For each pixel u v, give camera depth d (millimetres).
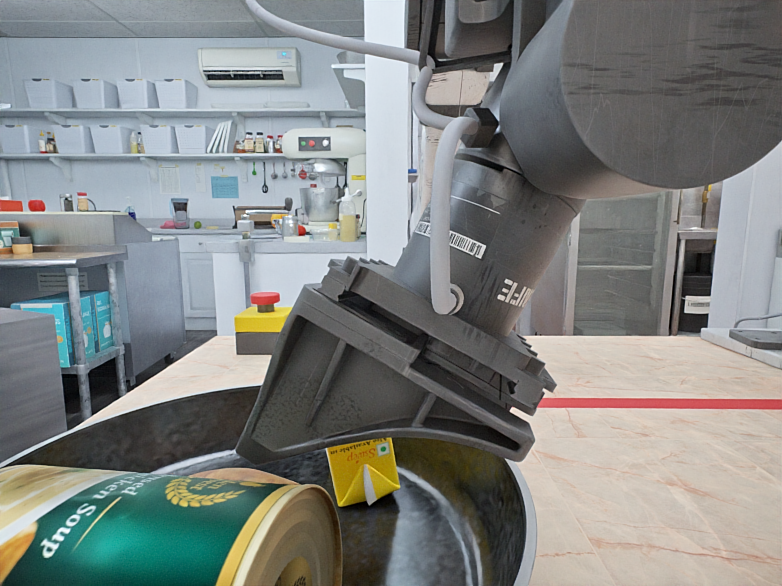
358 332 167
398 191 1679
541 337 716
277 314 631
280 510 137
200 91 4485
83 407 2214
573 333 3221
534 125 123
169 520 138
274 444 196
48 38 4448
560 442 381
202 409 349
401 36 1600
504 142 170
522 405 179
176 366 581
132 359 2622
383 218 1695
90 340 2324
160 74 4471
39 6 3829
